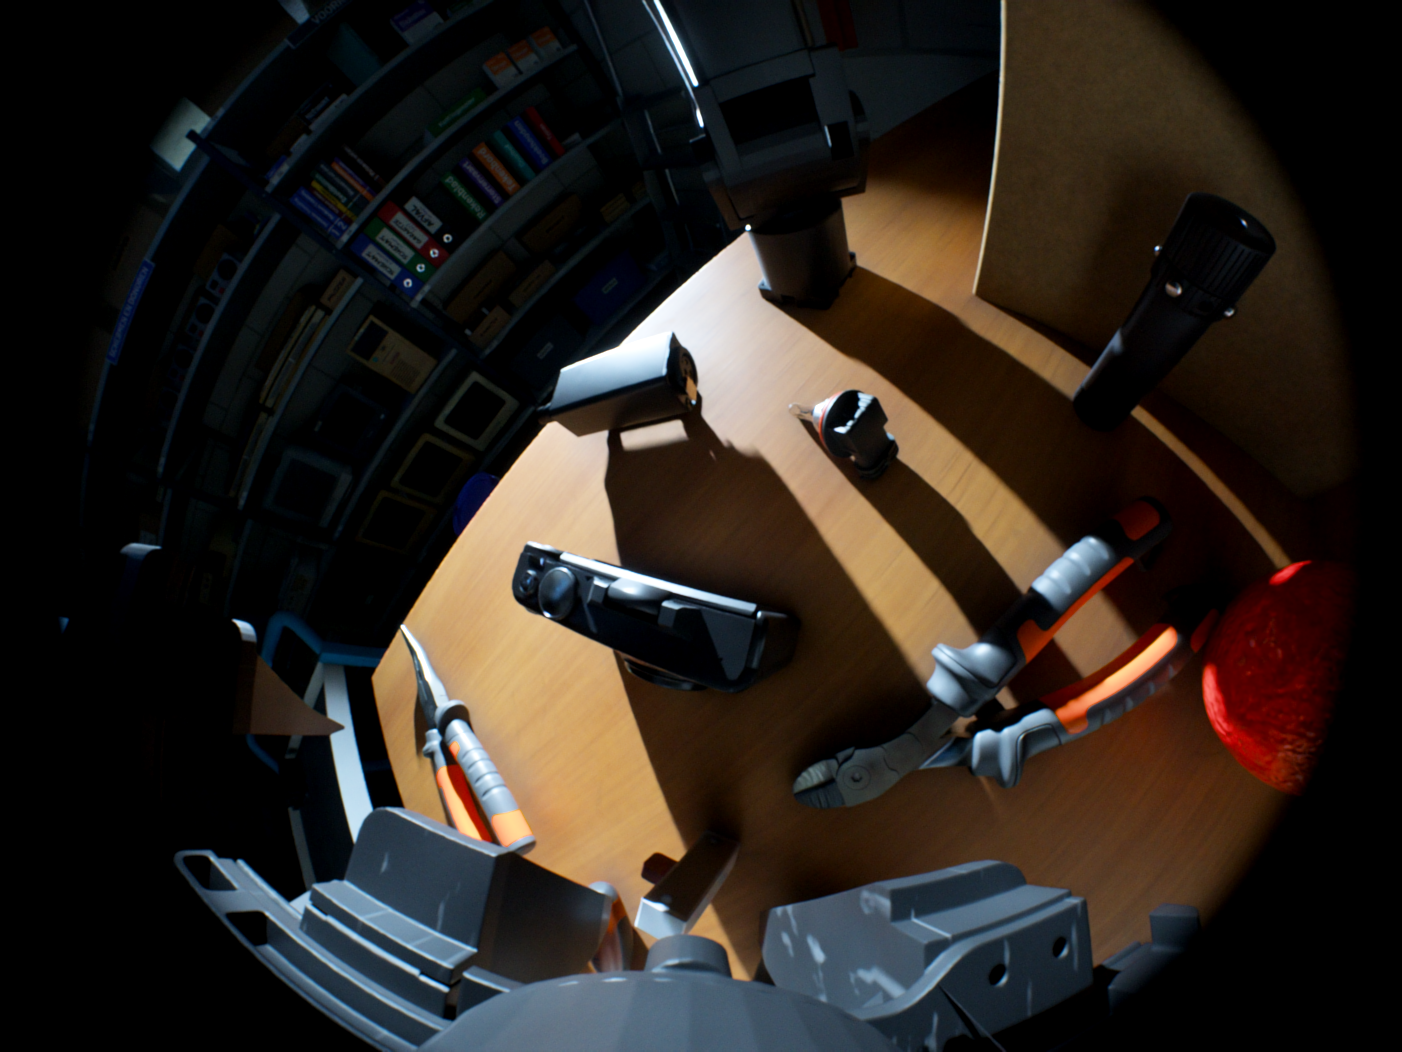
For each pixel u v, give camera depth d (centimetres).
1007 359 15.2
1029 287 13.8
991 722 9.3
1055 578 9.8
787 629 12.2
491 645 21.3
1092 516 11.2
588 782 15.3
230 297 51.8
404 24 38.9
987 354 15.8
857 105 10.0
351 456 115.1
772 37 7.4
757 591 16.3
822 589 15.2
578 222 147.6
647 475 21.3
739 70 8.4
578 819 14.6
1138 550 8.2
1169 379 10.0
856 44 40.1
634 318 180.4
